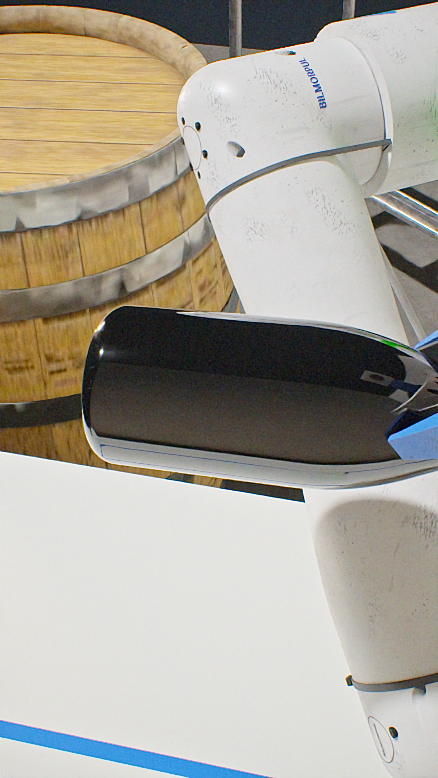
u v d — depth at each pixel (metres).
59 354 1.368
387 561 0.637
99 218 1.289
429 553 0.633
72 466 1.112
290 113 0.671
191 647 0.937
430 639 0.628
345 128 0.687
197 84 0.689
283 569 1.003
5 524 1.051
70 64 1.575
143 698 0.898
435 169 0.735
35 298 1.311
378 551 0.639
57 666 0.924
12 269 1.286
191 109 0.691
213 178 0.688
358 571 0.647
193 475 1.662
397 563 0.635
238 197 0.675
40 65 1.574
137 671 0.919
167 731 0.874
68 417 1.426
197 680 0.911
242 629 0.951
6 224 1.248
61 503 1.072
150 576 0.999
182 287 1.435
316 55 0.693
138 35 1.610
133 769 0.849
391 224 2.787
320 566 0.683
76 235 1.286
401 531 0.637
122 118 1.439
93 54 1.602
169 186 1.345
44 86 1.518
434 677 0.626
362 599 0.646
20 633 0.951
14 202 1.235
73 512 1.062
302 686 0.906
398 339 0.676
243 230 0.676
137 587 0.989
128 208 1.308
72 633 0.950
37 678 0.914
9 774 0.847
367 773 0.844
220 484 1.843
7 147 1.379
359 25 0.704
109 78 1.537
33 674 0.918
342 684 0.907
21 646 0.940
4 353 1.353
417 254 2.677
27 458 1.122
